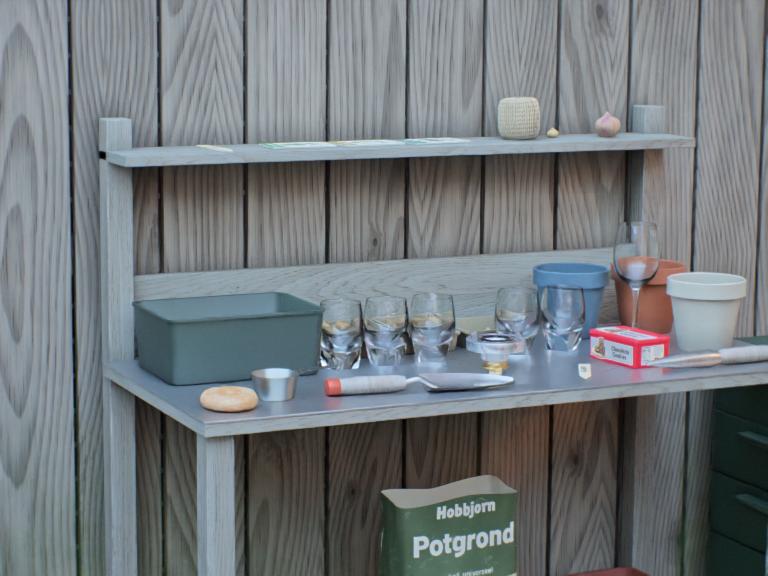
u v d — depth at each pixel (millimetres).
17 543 3384
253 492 3560
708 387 3283
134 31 3342
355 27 3514
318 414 2985
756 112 3906
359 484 3649
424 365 3346
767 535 3459
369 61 3535
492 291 3680
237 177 3460
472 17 3609
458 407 3086
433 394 3114
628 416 3854
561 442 3823
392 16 3541
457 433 3722
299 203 3517
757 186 3932
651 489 3867
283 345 3221
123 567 3419
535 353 3460
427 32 3575
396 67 3559
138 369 3292
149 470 3468
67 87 3307
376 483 3664
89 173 3345
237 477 3542
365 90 3540
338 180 3543
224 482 2957
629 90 3781
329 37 3500
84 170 3340
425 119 3599
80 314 3374
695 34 3819
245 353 3195
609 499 3889
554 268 3677
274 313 3202
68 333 3369
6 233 3298
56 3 3278
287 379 3047
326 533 3646
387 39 3543
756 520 3769
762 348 3393
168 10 3362
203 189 3436
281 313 3204
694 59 3826
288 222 3513
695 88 3838
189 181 3423
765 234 3958
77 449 3418
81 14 3299
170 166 3404
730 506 3845
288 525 3599
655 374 3284
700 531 3995
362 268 3559
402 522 3407
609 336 3377
